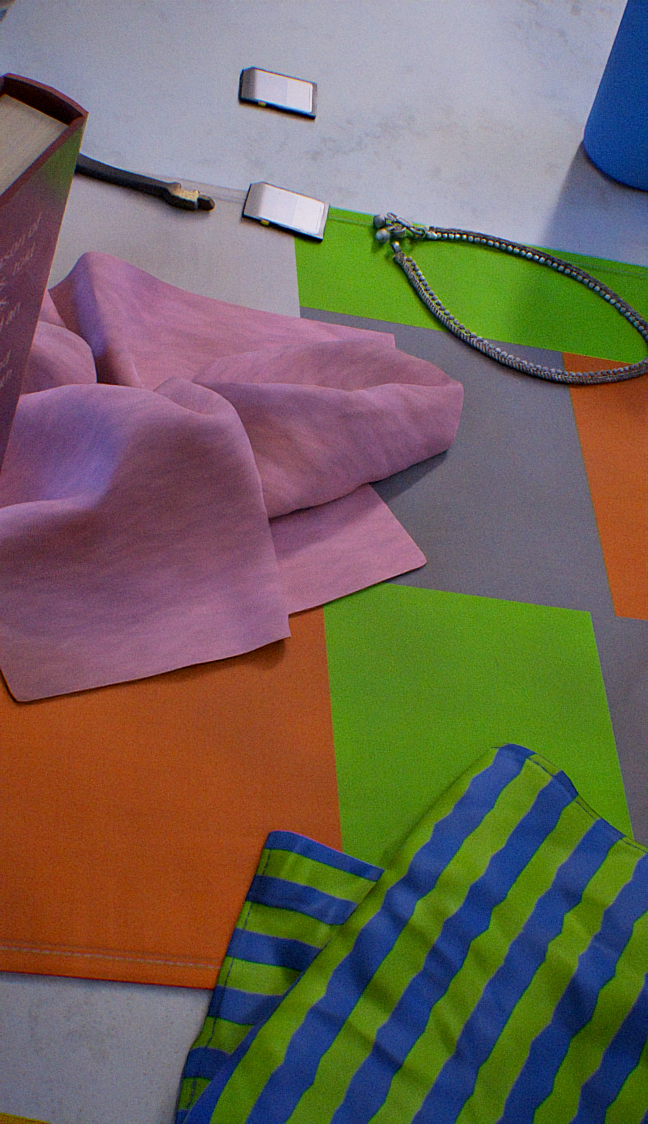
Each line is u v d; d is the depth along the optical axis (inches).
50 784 22.12
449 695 24.62
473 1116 20.01
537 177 32.66
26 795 21.94
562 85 34.72
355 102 32.62
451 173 32.06
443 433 27.27
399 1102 19.84
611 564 26.98
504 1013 21.03
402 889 21.66
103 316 26.27
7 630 23.31
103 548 24.16
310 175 30.97
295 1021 20.04
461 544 26.43
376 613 25.18
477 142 32.84
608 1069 21.21
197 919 21.50
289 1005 20.25
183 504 24.47
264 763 23.13
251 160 30.80
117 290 26.83
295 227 29.75
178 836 22.14
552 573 26.54
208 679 23.72
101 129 30.27
